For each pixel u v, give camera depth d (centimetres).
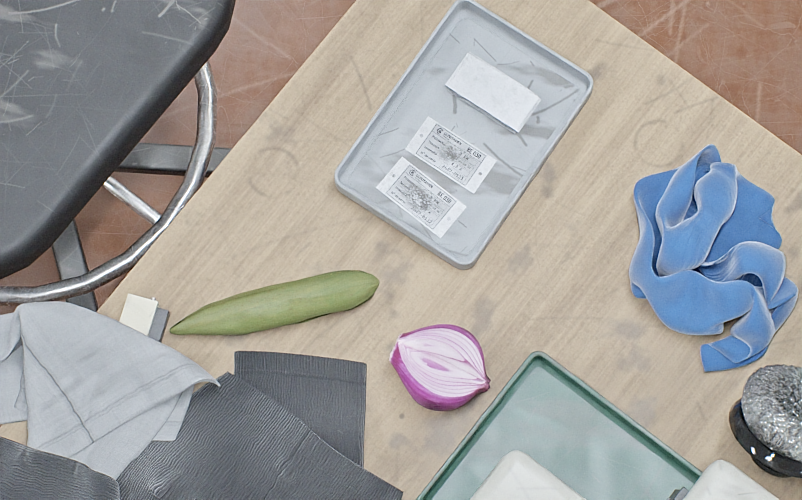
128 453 189.4
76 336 190.2
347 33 200.3
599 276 194.7
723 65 288.6
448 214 195.7
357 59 199.7
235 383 192.1
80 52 226.6
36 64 226.4
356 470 188.3
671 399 192.0
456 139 197.3
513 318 193.9
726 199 191.0
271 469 188.6
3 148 224.3
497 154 197.0
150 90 225.8
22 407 192.0
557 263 195.0
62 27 227.3
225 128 287.3
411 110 198.1
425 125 197.7
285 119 198.5
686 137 197.6
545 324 193.7
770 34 289.5
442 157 196.9
